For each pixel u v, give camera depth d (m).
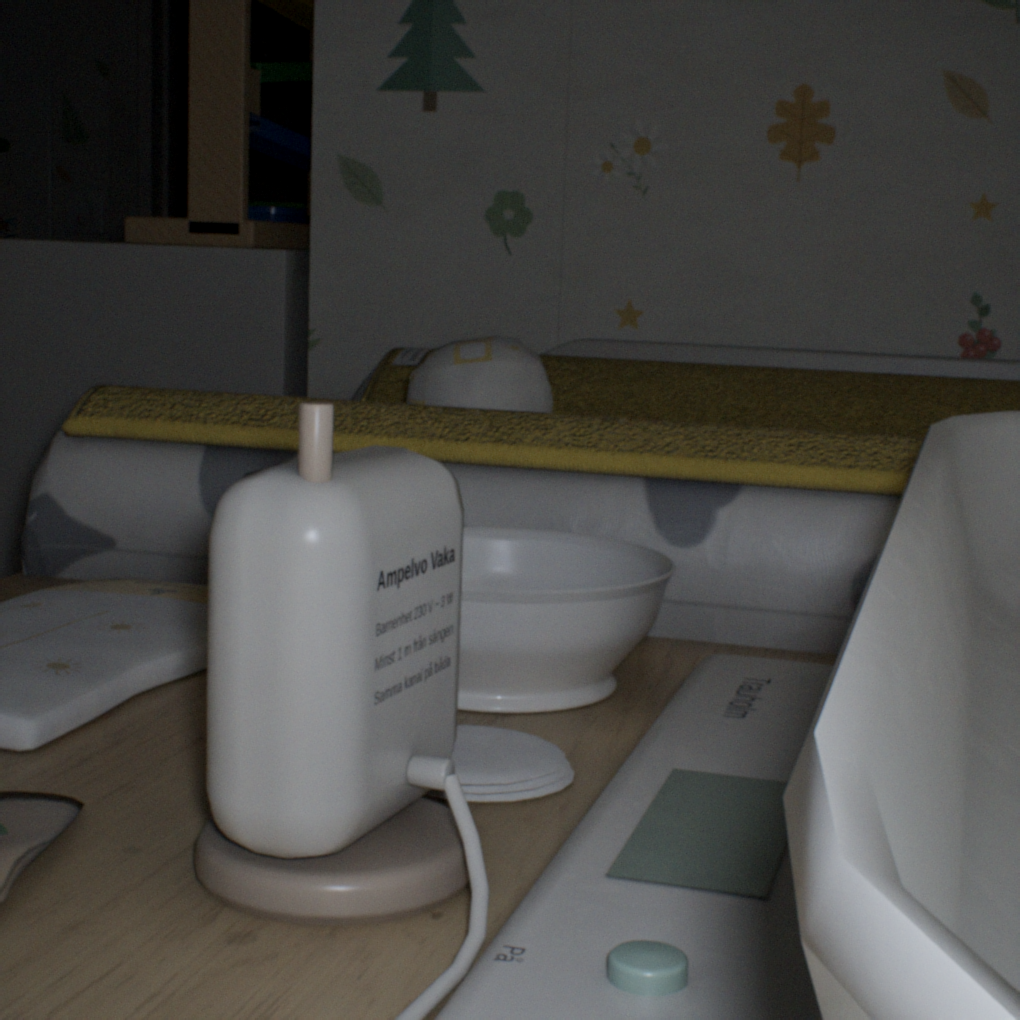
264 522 0.365
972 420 0.515
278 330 1.282
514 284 1.241
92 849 0.425
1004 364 1.117
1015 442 0.525
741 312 1.198
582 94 1.208
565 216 1.224
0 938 0.369
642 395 1.073
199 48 1.321
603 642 0.558
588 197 1.217
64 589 0.672
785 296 1.188
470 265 1.249
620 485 0.688
